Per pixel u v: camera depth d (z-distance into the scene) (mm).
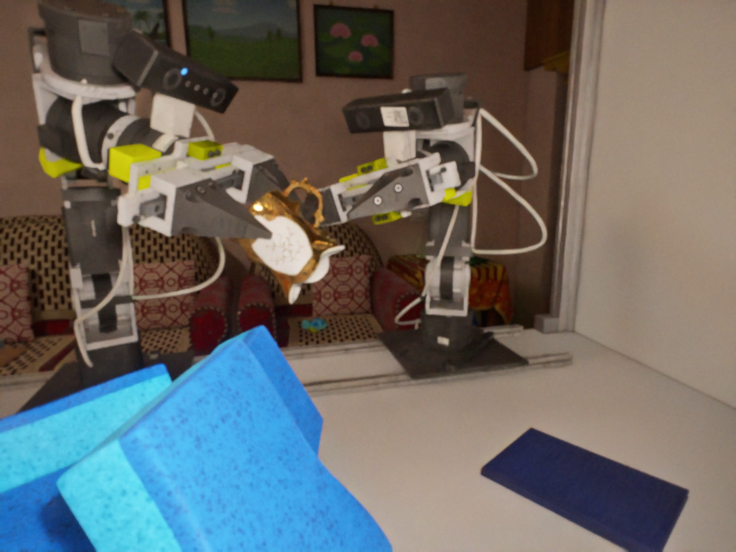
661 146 812
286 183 435
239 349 156
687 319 786
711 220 733
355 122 497
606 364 885
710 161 728
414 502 519
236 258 2964
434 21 2937
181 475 104
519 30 3081
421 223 3212
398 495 531
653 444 625
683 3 755
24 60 2474
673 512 485
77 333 691
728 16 687
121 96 373
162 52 329
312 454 159
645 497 508
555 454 586
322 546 134
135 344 740
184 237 2535
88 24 329
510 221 3373
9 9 2412
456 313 859
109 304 691
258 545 112
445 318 857
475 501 520
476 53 3046
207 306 2044
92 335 742
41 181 2614
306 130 2896
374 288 2660
